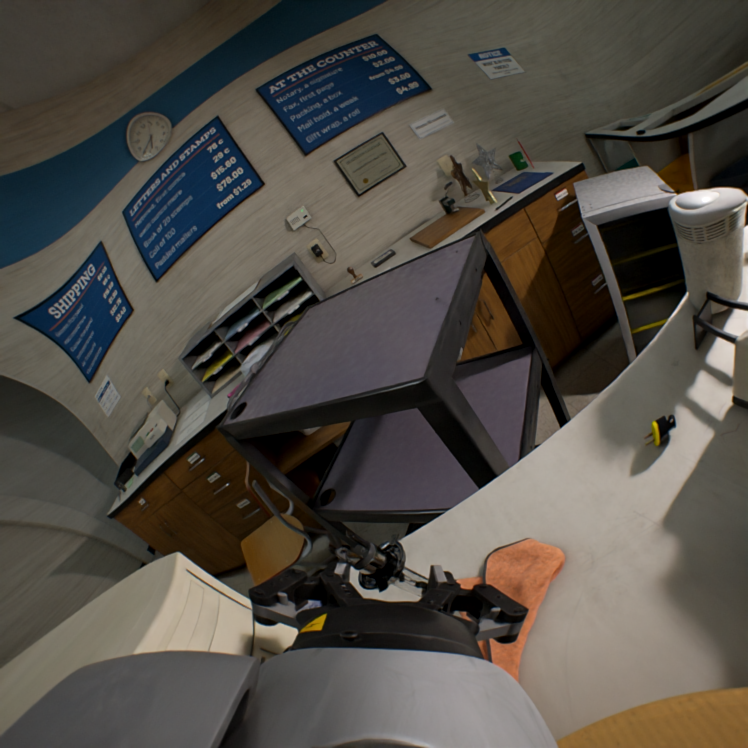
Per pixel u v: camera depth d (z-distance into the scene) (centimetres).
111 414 197.3
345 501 108.8
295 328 127.0
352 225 202.8
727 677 23.0
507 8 165.4
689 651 23.8
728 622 24.1
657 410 45.5
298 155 182.7
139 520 165.2
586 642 26.3
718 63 214.1
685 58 205.7
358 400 69.2
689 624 24.5
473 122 196.2
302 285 202.2
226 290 197.5
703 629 24.2
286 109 169.6
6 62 124.3
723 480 29.6
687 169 180.1
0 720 20.3
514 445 91.8
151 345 194.5
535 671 26.6
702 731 17.5
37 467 224.1
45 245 150.5
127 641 18.0
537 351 114.0
